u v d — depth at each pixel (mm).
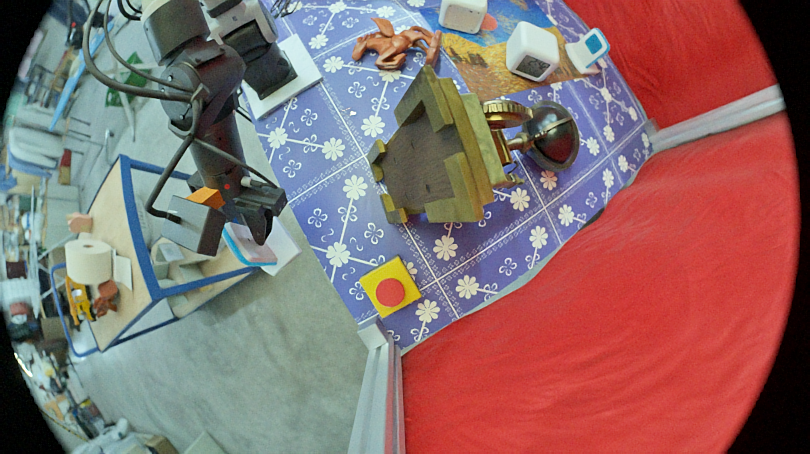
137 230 459
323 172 414
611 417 93
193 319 1214
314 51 423
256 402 1196
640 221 281
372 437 166
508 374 215
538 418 139
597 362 155
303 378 1207
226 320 1217
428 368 311
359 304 406
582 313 236
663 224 222
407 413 240
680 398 53
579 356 179
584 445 87
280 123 417
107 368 1164
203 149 183
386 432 171
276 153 415
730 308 51
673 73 259
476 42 423
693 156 235
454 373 268
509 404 173
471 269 408
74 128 1279
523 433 132
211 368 1202
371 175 414
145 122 1264
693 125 251
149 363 1190
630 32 312
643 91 388
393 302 328
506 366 230
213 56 143
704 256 114
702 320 78
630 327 158
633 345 137
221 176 213
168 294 495
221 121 181
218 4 196
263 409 1194
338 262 408
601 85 424
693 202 179
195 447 931
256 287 1226
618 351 147
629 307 178
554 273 362
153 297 431
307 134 416
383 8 427
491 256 409
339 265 408
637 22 270
